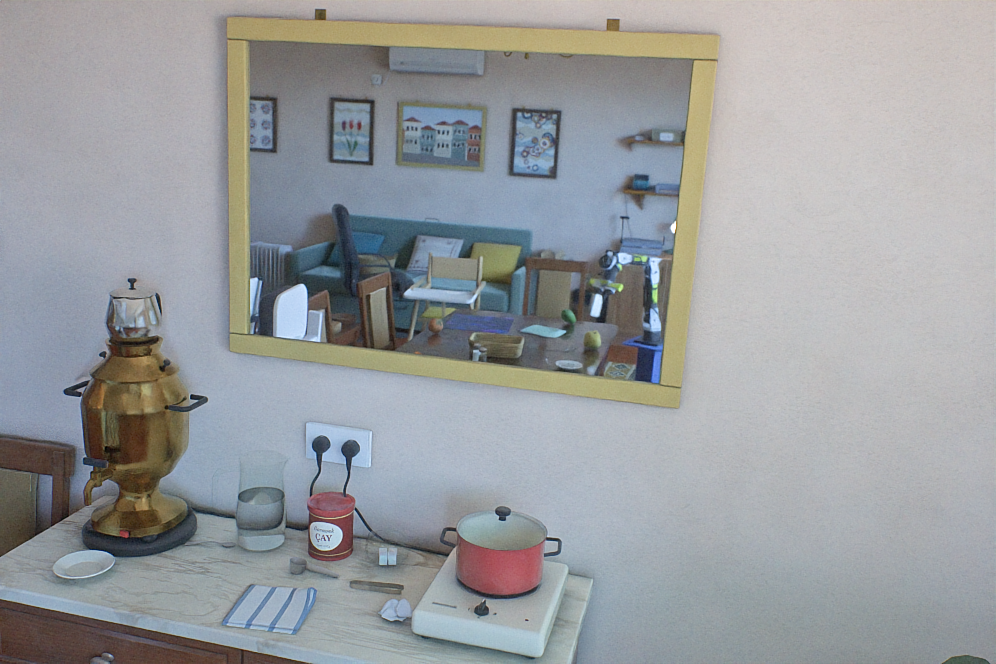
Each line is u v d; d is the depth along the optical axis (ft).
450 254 6.151
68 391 6.358
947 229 5.429
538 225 5.964
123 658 5.776
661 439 6.125
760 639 6.253
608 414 6.178
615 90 5.667
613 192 5.802
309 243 6.384
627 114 5.680
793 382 5.835
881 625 6.029
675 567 6.292
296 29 6.043
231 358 6.793
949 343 5.560
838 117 5.444
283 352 6.573
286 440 6.827
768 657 6.267
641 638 6.467
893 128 5.384
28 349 7.220
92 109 6.636
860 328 5.666
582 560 6.450
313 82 6.130
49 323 7.120
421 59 5.920
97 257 6.889
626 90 5.652
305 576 6.163
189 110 6.452
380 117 6.068
